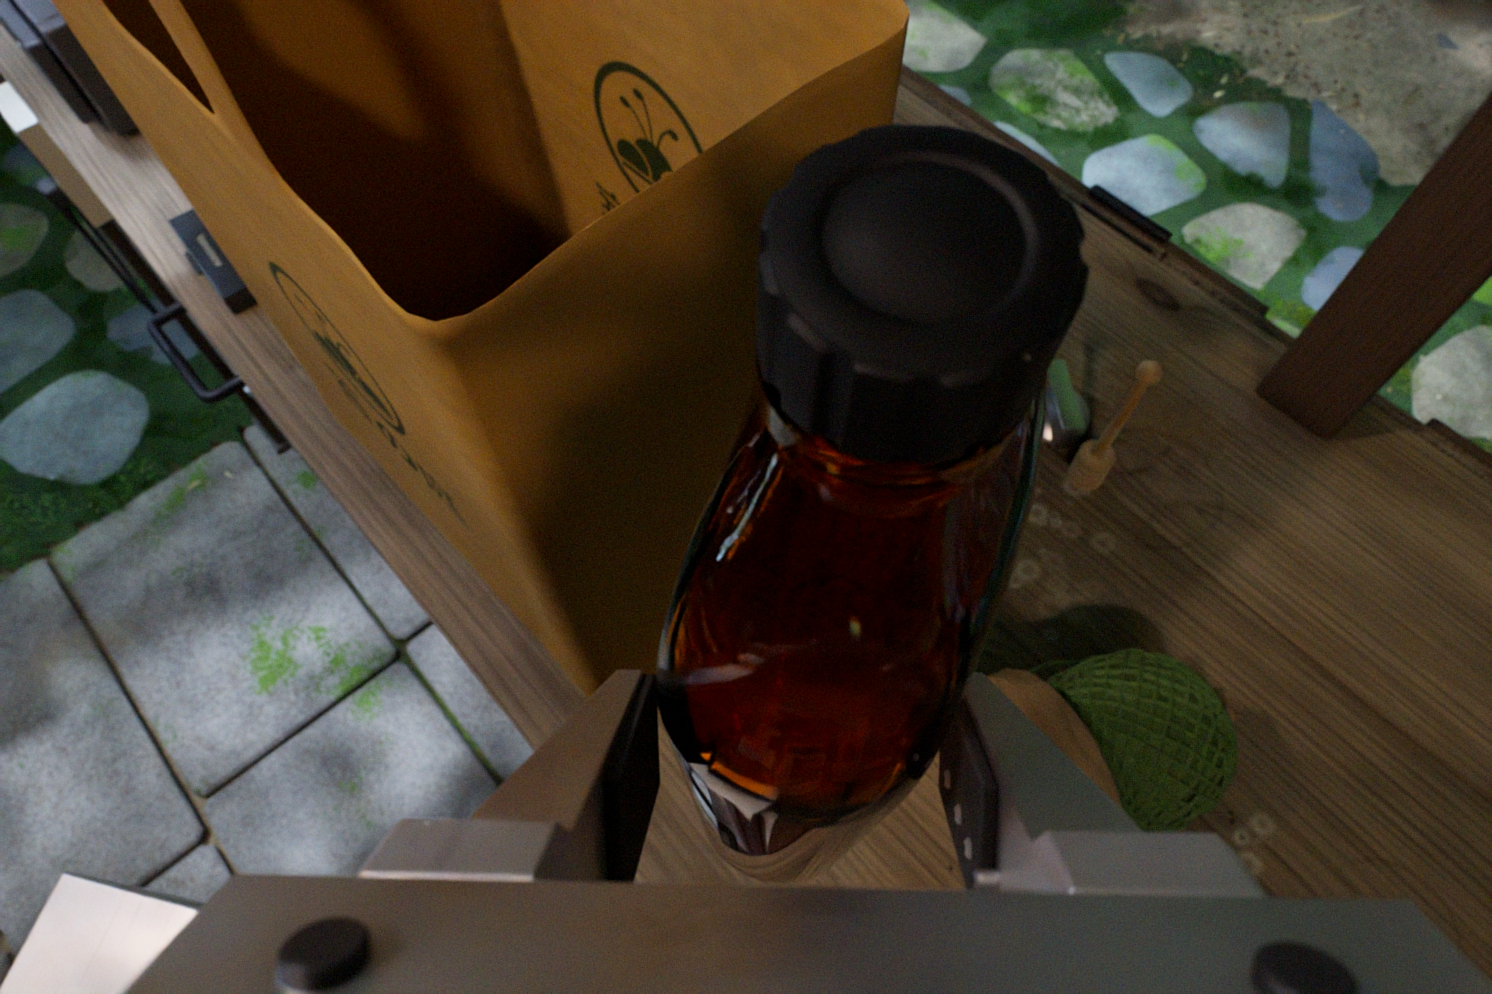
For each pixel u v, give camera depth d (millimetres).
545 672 520
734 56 353
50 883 1271
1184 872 86
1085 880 85
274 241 329
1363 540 548
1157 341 618
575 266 246
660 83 402
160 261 667
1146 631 525
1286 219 1785
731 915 73
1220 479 569
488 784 1322
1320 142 1879
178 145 359
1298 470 571
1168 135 1897
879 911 73
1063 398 569
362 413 477
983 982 66
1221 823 477
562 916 73
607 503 342
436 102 506
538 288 239
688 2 354
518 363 252
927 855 472
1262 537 550
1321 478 568
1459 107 1923
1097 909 73
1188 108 1932
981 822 113
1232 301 632
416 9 464
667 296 284
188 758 1346
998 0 2102
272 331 635
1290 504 560
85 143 724
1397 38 2026
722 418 364
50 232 1827
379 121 489
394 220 537
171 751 1351
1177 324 624
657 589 435
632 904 75
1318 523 554
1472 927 452
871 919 72
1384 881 463
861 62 272
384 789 1321
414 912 74
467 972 68
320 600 1457
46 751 1355
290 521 1522
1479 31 2032
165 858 1283
